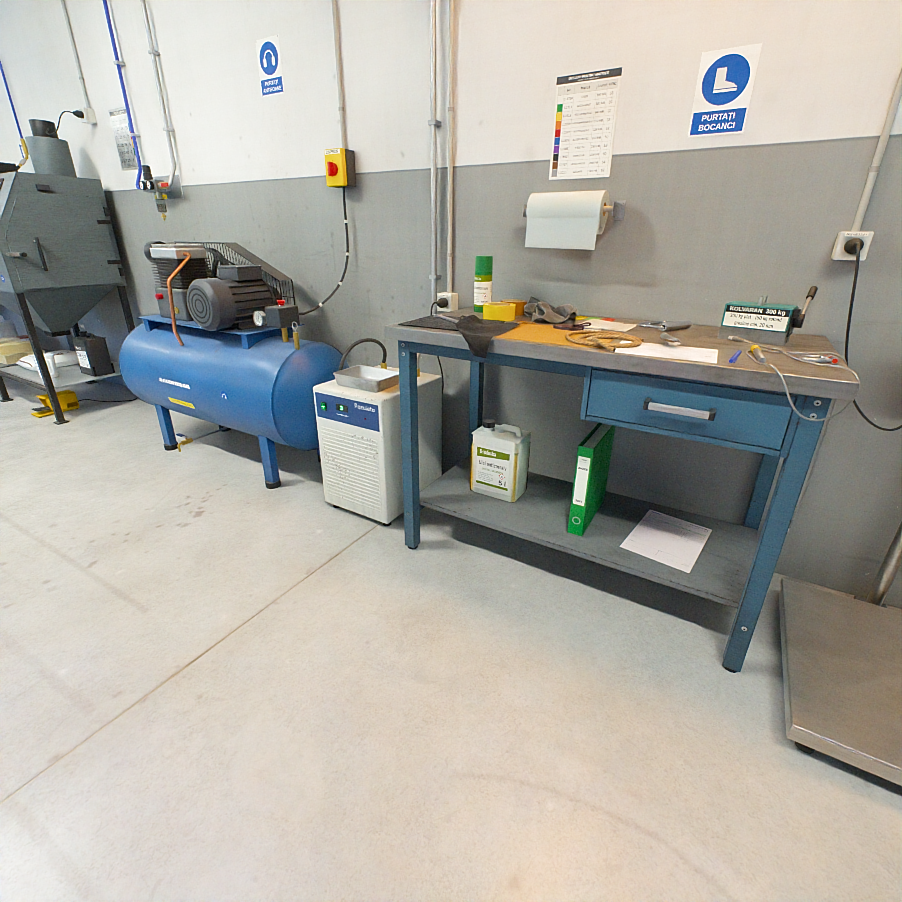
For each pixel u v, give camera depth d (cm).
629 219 159.1
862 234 127.4
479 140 175.5
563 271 175.7
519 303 172.4
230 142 237.4
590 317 170.8
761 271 145.6
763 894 87.5
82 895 86.3
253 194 241.0
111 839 94.3
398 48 179.5
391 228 206.7
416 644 140.6
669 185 150.3
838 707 112.3
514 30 158.1
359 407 179.5
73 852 92.3
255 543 186.1
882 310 134.5
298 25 197.4
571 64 153.0
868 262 132.7
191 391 224.4
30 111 317.9
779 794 103.4
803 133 130.8
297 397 200.2
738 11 129.4
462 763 108.8
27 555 177.5
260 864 90.8
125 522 198.6
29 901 85.4
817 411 102.4
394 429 184.0
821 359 108.9
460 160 181.6
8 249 263.4
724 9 130.7
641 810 100.2
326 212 221.5
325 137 208.5
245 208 247.0
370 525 198.6
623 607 155.8
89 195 289.6
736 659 130.4
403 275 211.5
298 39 199.5
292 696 124.2
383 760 109.2
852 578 160.5
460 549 184.0
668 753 111.5
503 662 134.9
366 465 188.4
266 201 238.1
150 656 135.5
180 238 281.8
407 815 98.9
